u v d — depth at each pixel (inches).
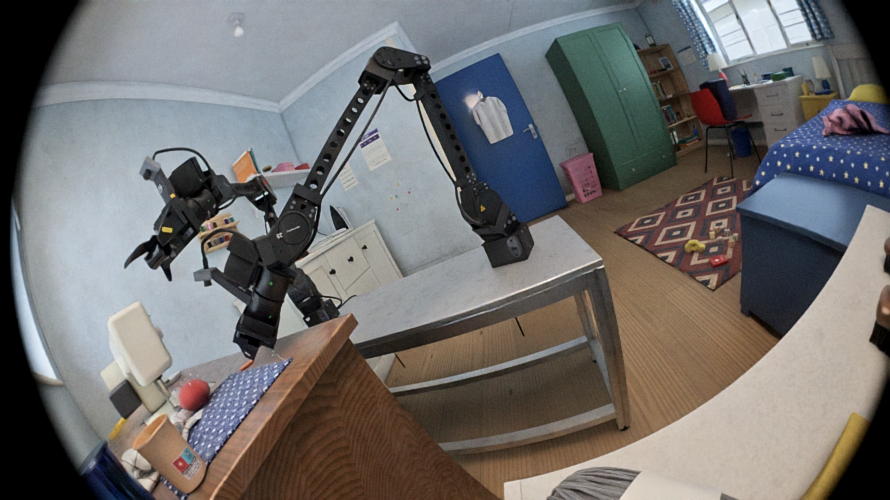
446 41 94.73
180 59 27.88
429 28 79.29
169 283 29.22
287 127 80.50
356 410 12.21
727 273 33.13
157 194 29.91
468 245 87.35
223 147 50.73
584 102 98.47
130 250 22.03
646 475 3.44
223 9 25.95
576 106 108.31
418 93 21.77
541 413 32.49
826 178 10.98
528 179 120.36
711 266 37.44
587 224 89.77
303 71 67.73
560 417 30.29
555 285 18.92
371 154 81.51
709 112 58.86
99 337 11.36
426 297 26.41
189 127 39.68
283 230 13.78
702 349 25.86
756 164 55.04
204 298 36.16
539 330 51.14
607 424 25.47
